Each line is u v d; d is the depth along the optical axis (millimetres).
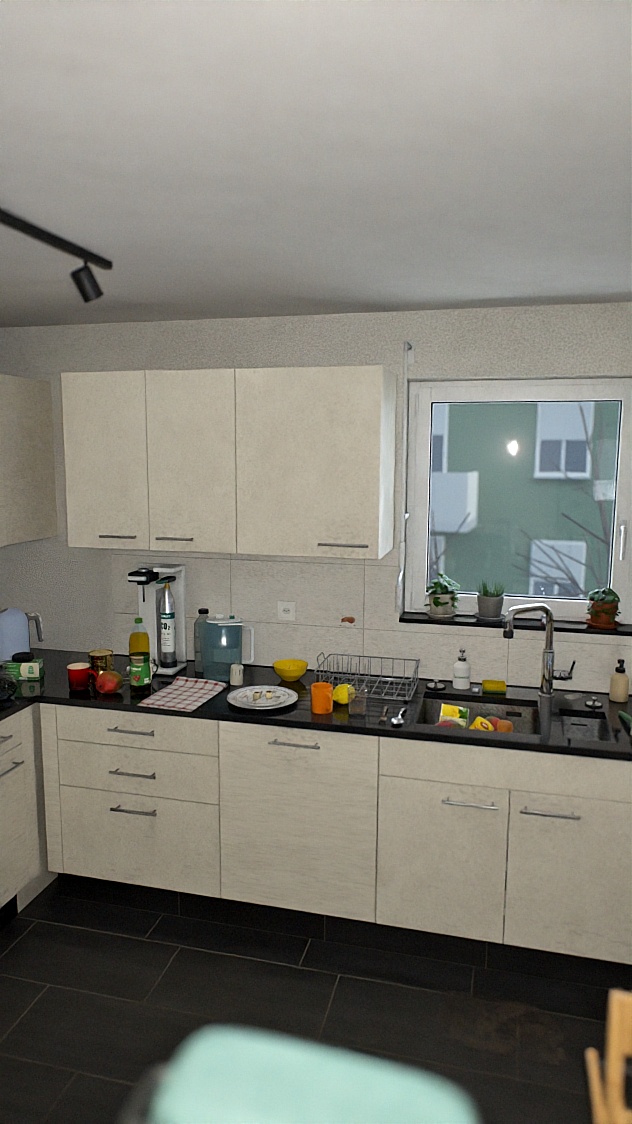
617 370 2819
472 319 2922
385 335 3012
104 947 2817
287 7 942
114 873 2978
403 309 2943
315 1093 715
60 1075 2240
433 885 2650
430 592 3171
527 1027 2436
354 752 2654
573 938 2551
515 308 2877
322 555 2832
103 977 2657
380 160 1436
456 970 2702
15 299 2786
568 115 1240
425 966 2722
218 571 3325
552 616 2902
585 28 985
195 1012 2493
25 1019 2459
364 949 2813
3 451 3109
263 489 2854
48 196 1650
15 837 2873
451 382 3114
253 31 996
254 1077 732
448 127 1288
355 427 2734
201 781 2823
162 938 2870
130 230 1902
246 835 2807
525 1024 2449
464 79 1122
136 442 2957
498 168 1473
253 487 2863
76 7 944
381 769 2638
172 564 3246
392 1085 724
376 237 1953
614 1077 1317
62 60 1073
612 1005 1322
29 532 3300
